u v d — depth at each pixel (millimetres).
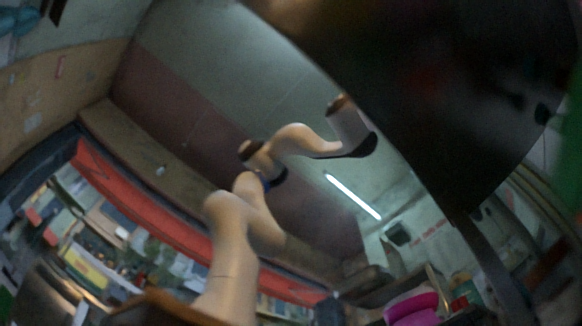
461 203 259
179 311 138
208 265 3302
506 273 152
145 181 2372
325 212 3559
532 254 915
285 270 3214
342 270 4093
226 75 2471
